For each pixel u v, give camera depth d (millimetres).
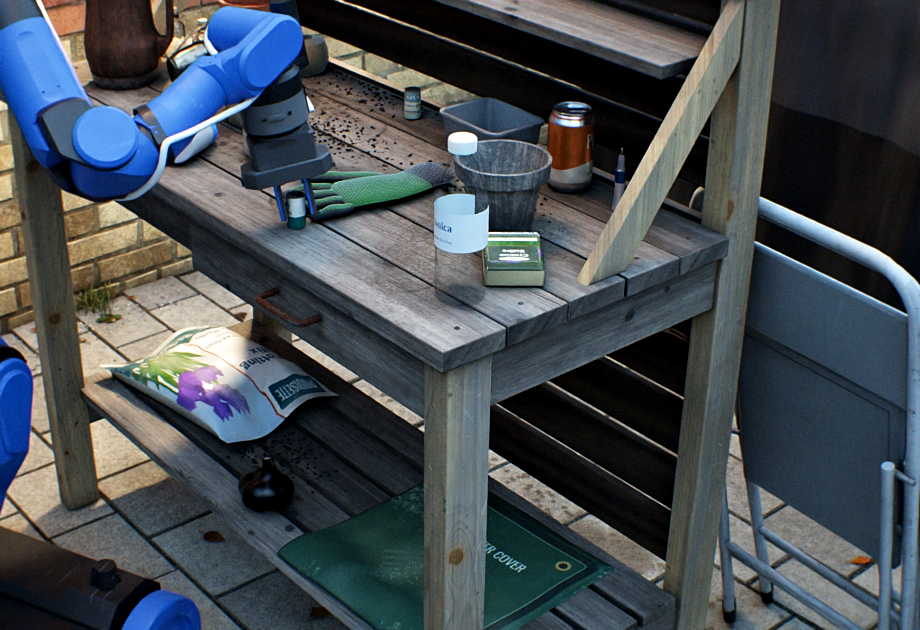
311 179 2115
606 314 1904
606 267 1861
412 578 2330
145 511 2942
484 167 2005
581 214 2045
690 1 1967
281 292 2008
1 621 2370
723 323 2076
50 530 2880
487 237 1781
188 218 2198
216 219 2027
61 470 2901
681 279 1983
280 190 1948
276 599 2705
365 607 2245
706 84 1854
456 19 2362
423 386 1806
